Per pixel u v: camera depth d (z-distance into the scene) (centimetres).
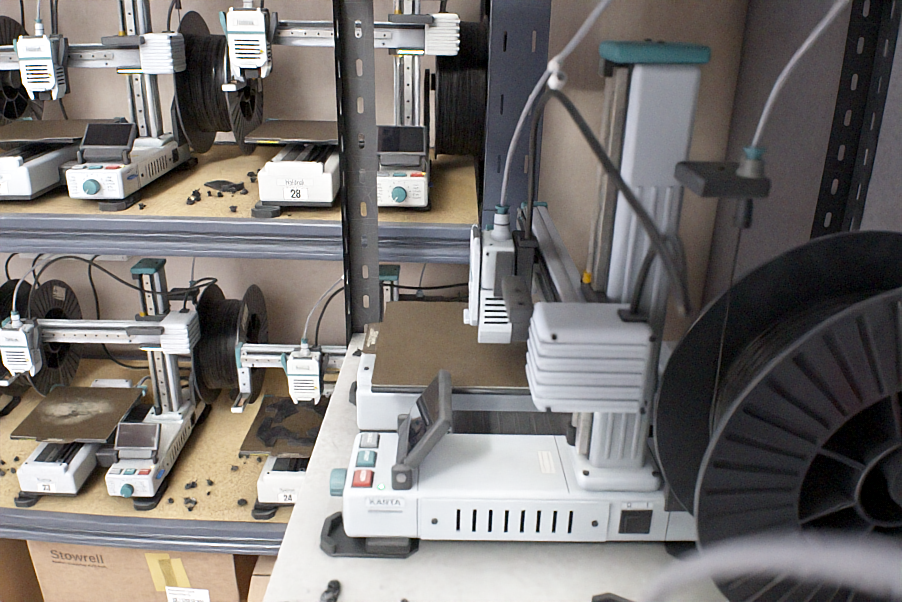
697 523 40.1
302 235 97.7
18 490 122.7
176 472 129.7
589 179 159.0
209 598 134.8
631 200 33.3
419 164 102.7
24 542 140.2
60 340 127.0
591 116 153.9
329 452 65.6
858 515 41.7
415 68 112.0
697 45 41.7
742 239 146.0
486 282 58.5
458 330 69.7
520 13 86.1
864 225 101.2
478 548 54.3
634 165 44.3
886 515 41.0
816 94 115.9
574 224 162.9
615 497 52.1
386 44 107.9
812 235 84.3
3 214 97.6
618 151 45.2
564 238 164.2
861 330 35.9
